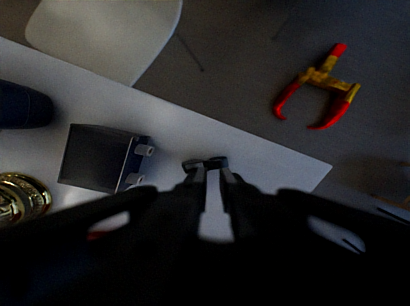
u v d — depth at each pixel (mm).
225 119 896
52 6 414
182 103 887
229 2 796
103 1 413
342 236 1000
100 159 134
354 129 886
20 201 159
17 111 131
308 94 861
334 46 757
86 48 433
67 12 418
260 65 842
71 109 165
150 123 165
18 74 160
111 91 161
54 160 175
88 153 133
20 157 176
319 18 797
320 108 872
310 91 858
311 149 912
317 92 858
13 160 176
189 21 815
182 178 175
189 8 805
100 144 132
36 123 150
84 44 431
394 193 943
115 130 146
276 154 167
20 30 844
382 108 863
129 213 51
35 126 152
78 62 442
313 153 915
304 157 167
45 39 430
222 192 77
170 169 173
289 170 170
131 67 434
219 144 167
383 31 800
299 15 798
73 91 162
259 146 166
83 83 160
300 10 794
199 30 821
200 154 170
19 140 172
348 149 906
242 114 888
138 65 432
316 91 857
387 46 811
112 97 162
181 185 61
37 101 144
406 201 799
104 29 426
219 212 181
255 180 173
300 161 168
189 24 818
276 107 866
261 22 807
